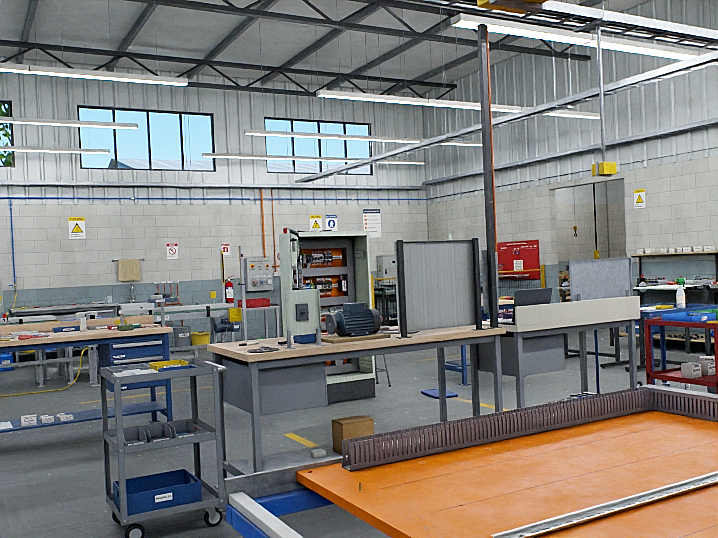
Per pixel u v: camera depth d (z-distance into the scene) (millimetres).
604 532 1137
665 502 1260
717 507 1224
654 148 10454
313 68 13183
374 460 1606
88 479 4817
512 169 13151
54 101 11990
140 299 12663
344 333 4397
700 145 9806
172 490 3750
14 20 10046
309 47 11857
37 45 10751
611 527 1157
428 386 7786
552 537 1127
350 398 7162
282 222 13979
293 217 14092
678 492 1287
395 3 9668
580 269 5158
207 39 11255
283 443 5558
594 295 5223
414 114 15468
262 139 13796
